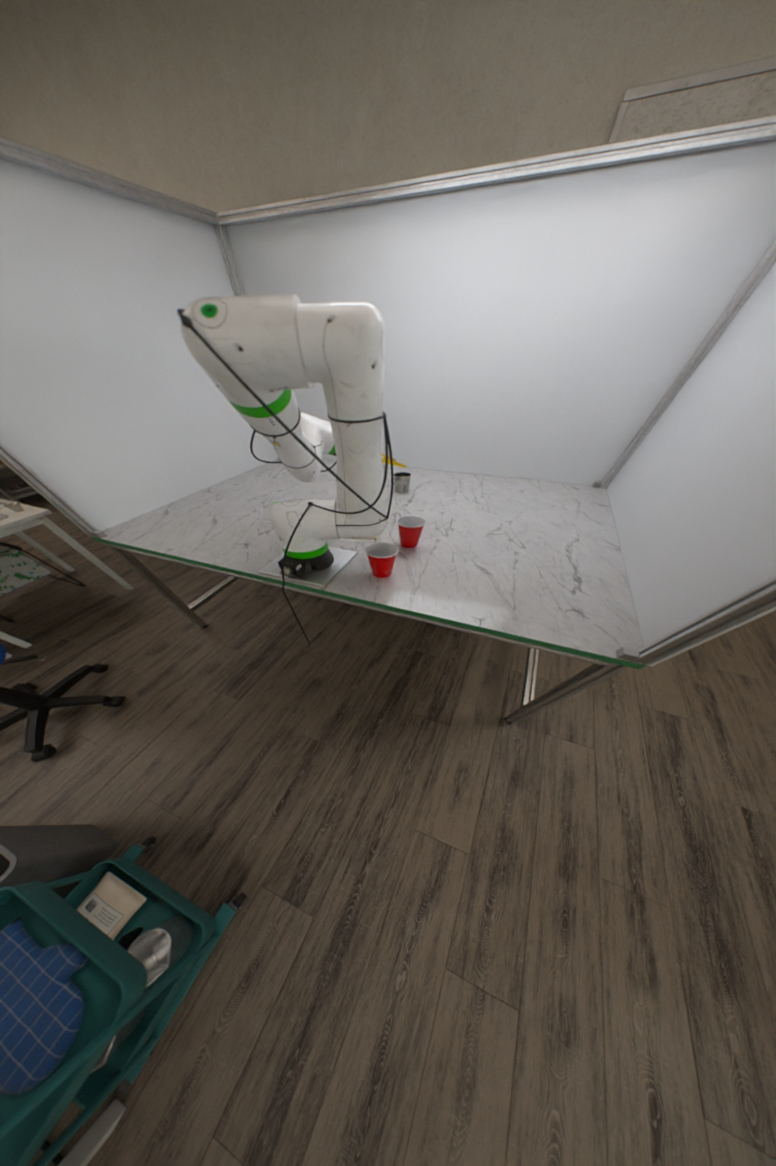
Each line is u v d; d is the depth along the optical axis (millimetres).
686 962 786
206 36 1153
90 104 1397
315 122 1223
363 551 996
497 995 752
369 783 1118
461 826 1014
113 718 1330
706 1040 699
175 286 1058
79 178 773
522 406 1245
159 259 993
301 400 1542
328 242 1044
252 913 867
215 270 1149
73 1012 515
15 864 678
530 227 880
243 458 1591
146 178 1534
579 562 927
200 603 1652
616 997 747
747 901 869
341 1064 683
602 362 1059
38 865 737
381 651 1594
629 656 629
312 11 1043
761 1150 604
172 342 1112
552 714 1311
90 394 965
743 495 567
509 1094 653
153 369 1091
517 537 1050
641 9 874
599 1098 648
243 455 1584
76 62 1313
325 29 1061
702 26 865
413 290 1071
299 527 746
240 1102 651
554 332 1039
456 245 954
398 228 965
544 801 1065
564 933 828
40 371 854
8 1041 493
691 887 893
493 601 795
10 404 828
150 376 1090
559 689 891
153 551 1025
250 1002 750
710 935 821
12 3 1247
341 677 1474
